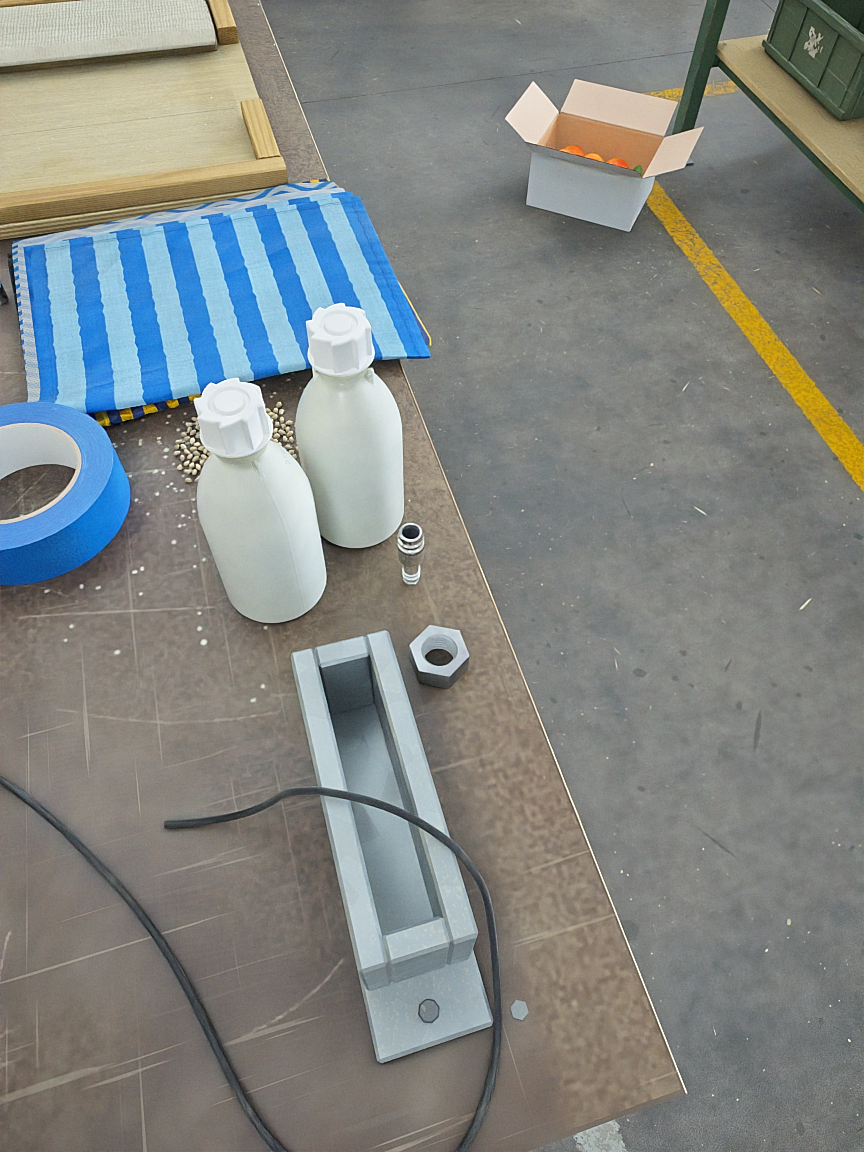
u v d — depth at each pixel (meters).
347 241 0.669
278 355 0.580
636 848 1.297
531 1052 0.361
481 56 2.760
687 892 1.261
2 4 0.857
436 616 0.485
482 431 1.798
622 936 0.388
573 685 1.455
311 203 0.698
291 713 0.448
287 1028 0.364
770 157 2.437
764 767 1.376
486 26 2.882
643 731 1.408
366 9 2.939
